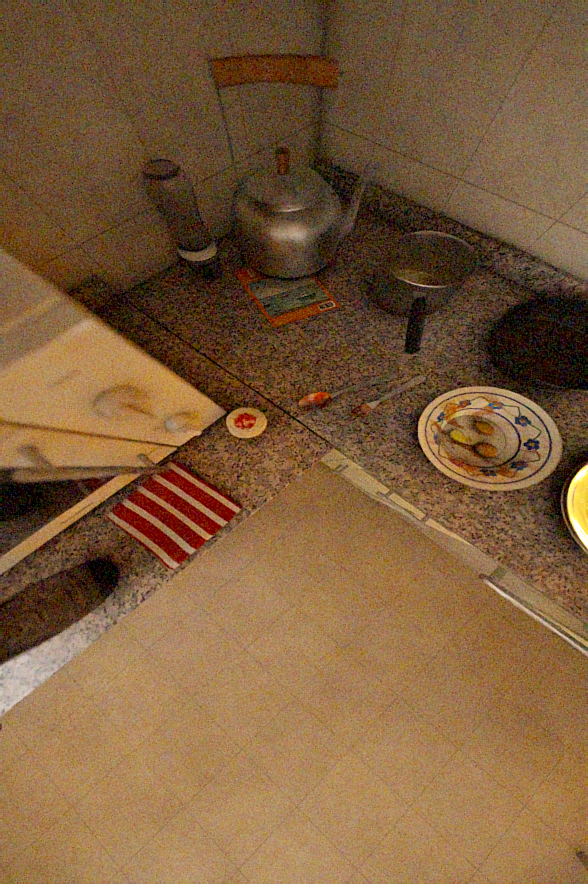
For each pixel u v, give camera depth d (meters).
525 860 0.866
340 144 0.464
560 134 0.311
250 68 0.254
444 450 0.355
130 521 0.347
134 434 0.260
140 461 0.323
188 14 0.275
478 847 0.877
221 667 1.031
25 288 0.141
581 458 0.373
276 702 0.997
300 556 1.143
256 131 0.403
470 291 0.461
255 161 0.437
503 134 0.338
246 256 0.438
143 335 0.444
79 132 0.291
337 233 0.411
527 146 0.334
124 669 1.034
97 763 0.953
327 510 1.196
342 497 1.212
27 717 0.995
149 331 0.446
